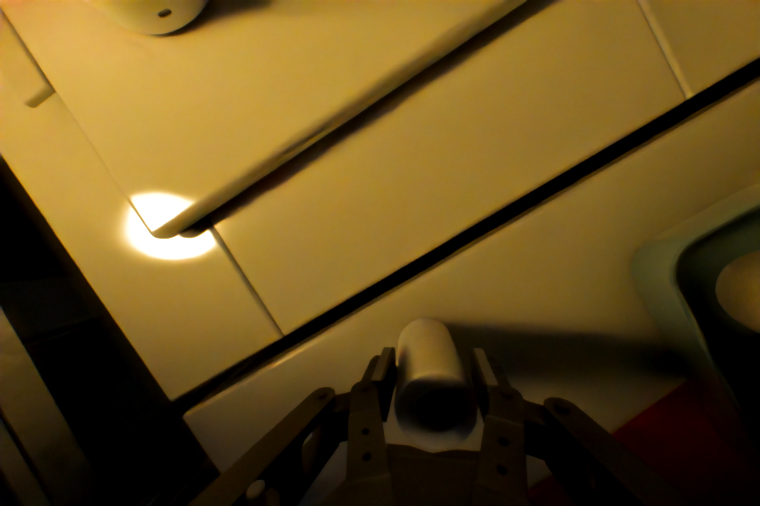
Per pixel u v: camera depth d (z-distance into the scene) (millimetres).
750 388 177
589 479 80
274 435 85
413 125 178
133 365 1234
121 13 144
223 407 209
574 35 167
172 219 175
